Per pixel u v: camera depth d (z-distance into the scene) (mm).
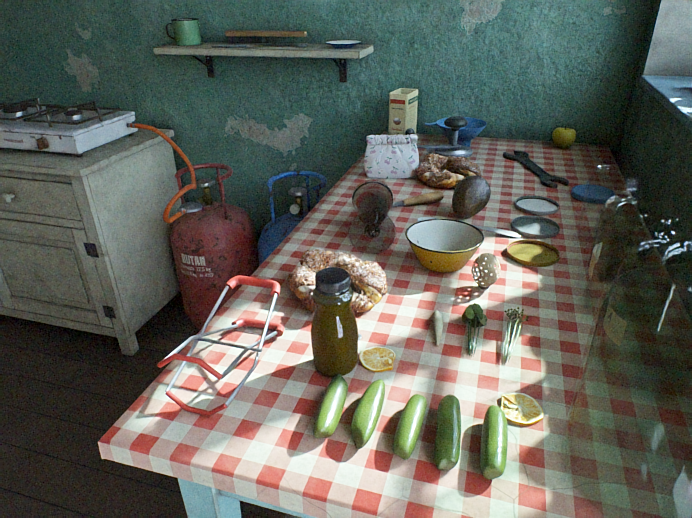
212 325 742
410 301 787
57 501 1356
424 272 864
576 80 1457
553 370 644
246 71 1736
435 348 686
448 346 690
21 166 1564
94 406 1659
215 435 561
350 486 502
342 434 559
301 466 524
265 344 701
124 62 1857
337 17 1568
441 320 721
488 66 1508
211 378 642
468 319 724
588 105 1478
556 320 737
